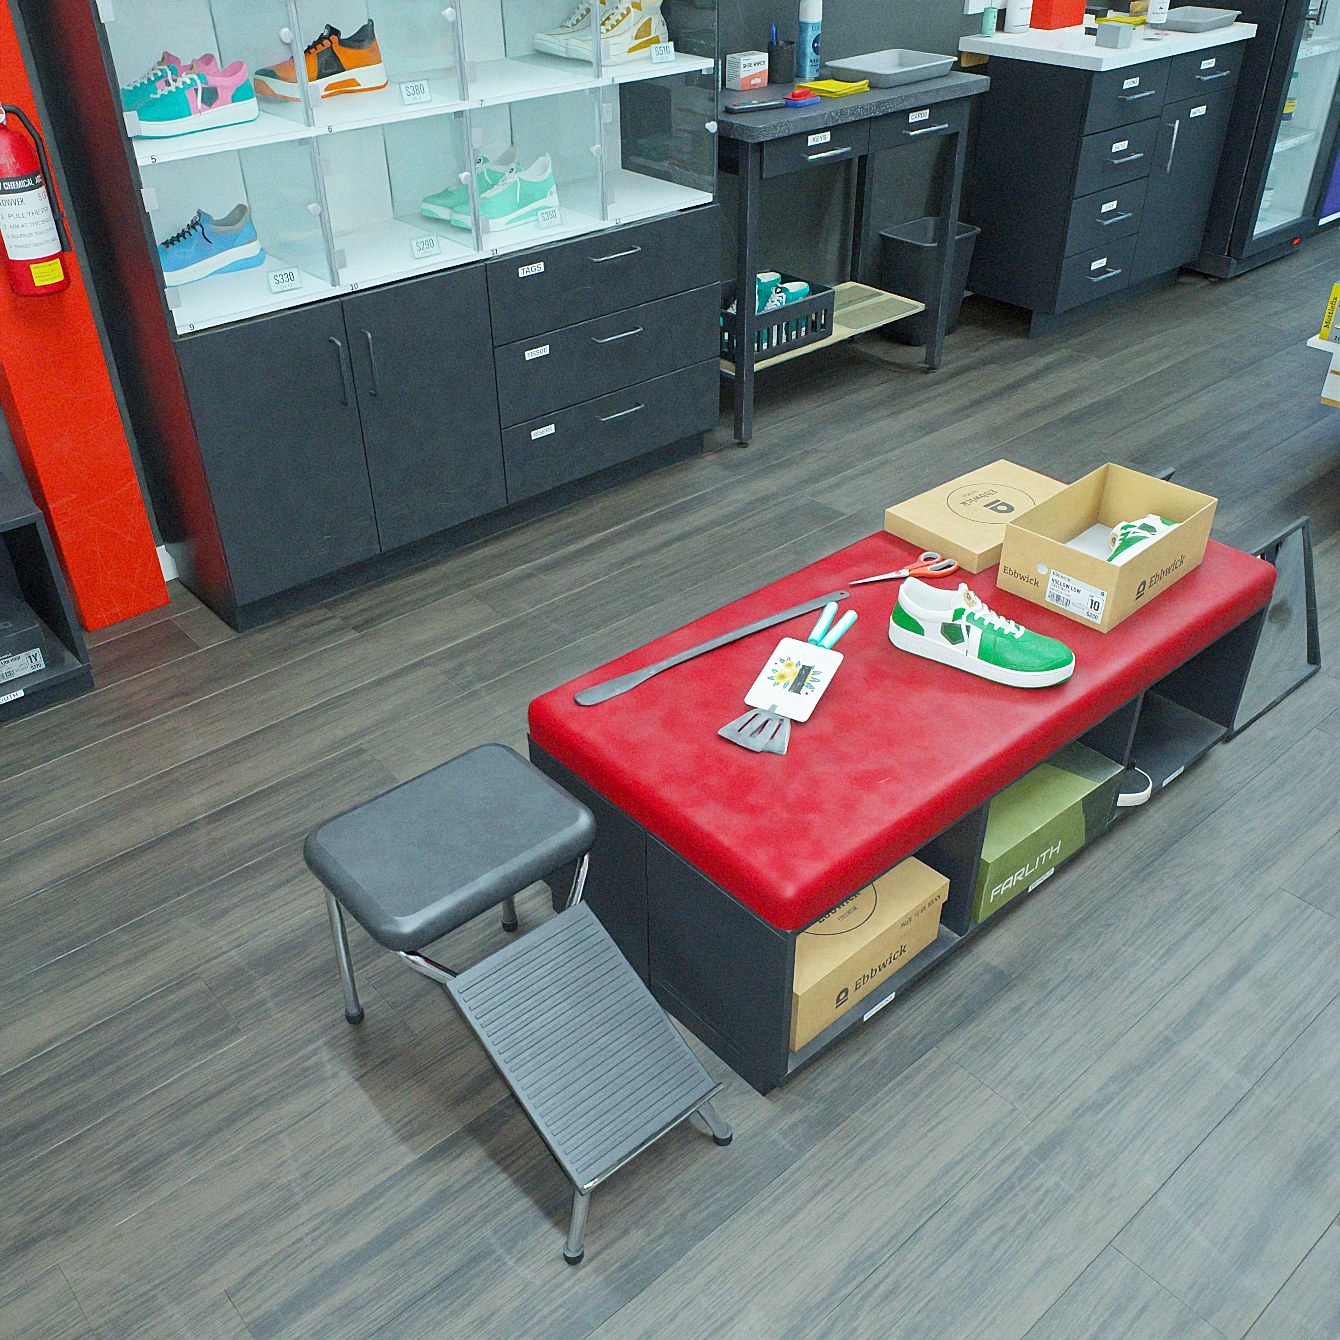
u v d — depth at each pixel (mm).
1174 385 4130
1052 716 1956
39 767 2572
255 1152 1839
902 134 3629
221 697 2764
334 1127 1872
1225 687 2491
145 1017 2044
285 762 2577
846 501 3487
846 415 3962
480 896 1714
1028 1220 1740
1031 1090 1912
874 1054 1970
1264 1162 1809
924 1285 1666
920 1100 1900
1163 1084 1919
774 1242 1717
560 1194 1779
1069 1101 1896
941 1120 1871
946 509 2413
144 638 2960
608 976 1799
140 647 2929
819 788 1812
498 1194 1780
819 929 1915
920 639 2062
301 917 2222
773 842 1722
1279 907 2217
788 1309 1642
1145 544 2152
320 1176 1806
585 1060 1722
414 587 3136
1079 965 2113
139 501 2925
